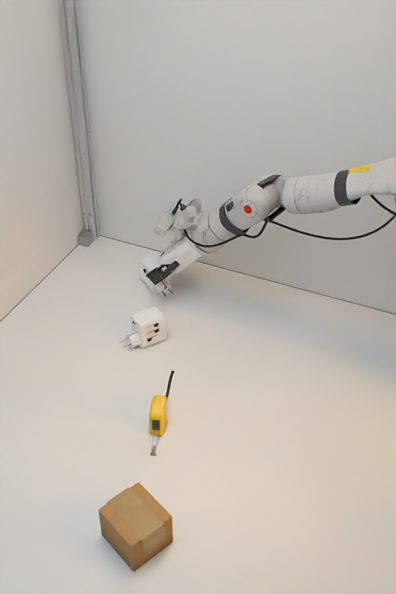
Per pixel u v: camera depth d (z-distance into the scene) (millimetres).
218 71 1402
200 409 1337
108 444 1269
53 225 1631
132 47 1450
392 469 1232
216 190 1571
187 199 1618
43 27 1403
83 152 1624
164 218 1471
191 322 1535
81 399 1354
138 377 1402
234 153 1497
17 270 1542
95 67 1514
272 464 1238
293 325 1531
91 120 1600
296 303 1591
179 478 1212
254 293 1618
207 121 1478
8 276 1516
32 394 1363
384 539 1123
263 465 1236
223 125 1468
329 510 1165
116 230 1765
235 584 1061
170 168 1587
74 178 1664
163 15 1381
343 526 1142
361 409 1342
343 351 1468
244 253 1641
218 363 1436
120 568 1080
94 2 1425
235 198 1342
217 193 1574
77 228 1738
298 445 1272
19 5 1317
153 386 1383
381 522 1148
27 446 1263
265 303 1589
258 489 1196
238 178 1529
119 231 1762
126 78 1498
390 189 1161
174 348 1469
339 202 1239
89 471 1222
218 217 1401
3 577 1065
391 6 1200
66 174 1626
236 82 1400
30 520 1144
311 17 1266
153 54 1439
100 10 1430
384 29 1227
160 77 1464
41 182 1540
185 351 1463
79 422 1309
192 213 1450
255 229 1588
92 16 1446
